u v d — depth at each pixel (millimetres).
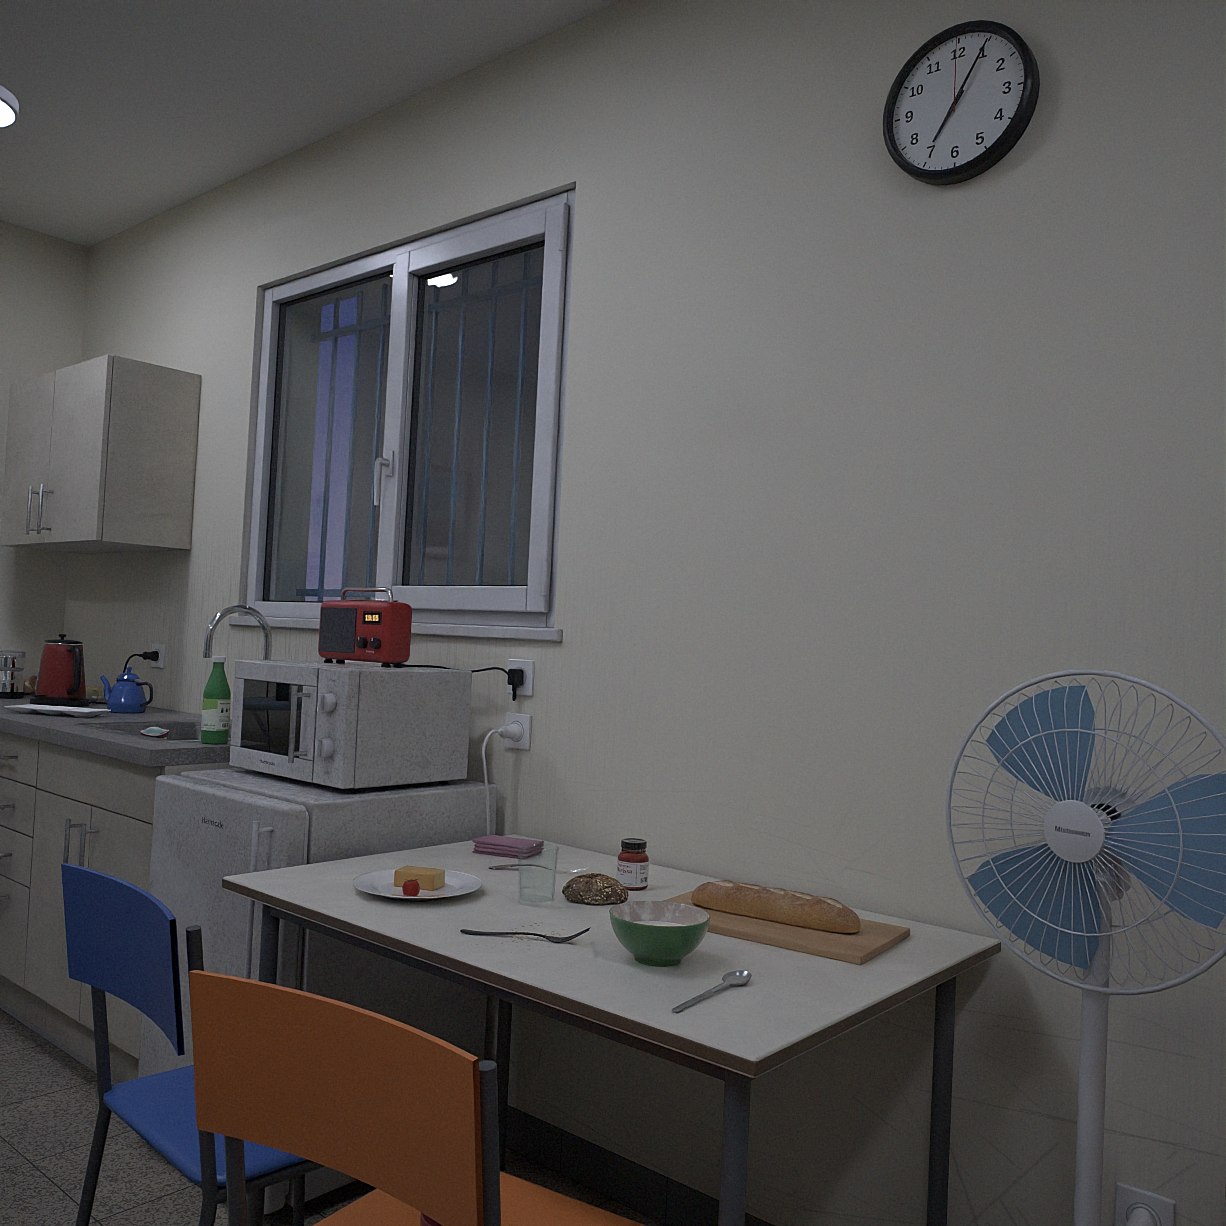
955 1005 1850
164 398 3568
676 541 2301
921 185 1977
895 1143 1906
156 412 3548
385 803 2316
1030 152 1848
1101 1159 1405
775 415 2156
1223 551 1622
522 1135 2497
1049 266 1816
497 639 2644
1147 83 1729
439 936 1650
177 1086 1724
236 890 1938
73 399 3574
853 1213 1951
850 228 2068
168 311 3852
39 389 3765
